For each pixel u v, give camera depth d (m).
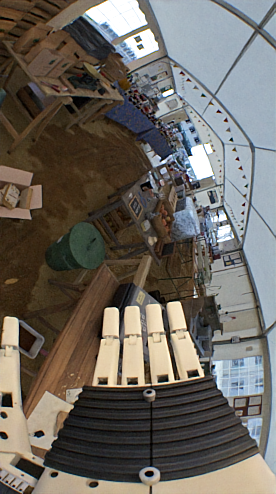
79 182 1.842
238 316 4.146
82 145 2.003
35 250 1.199
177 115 7.201
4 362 0.066
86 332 0.617
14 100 0.816
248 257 5.494
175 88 5.535
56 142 1.559
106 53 0.717
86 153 2.059
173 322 0.130
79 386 0.484
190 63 2.211
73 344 0.542
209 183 9.329
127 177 3.075
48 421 0.300
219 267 6.162
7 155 0.995
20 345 0.843
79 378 0.501
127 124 3.044
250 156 4.316
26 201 1.022
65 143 1.697
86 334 0.613
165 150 4.796
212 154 8.173
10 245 1.001
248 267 5.370
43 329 1.076
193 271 2.753
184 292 4.682
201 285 2.969
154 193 1.843
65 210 1.580
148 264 1.322
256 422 1.563
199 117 6.960
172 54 2.265
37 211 1.273
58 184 1.539
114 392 0.065
